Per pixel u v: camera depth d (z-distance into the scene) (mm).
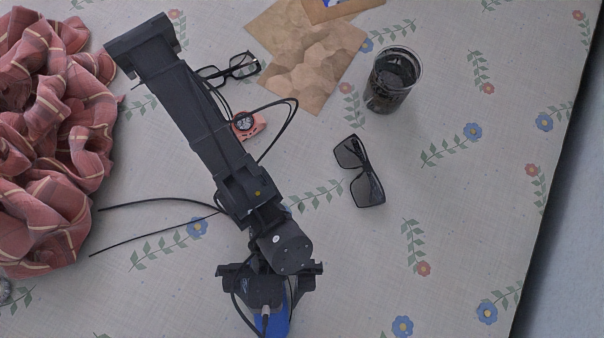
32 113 662
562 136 811
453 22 864
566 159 893
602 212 704
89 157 661
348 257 705
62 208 659
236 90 791
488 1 884
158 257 692
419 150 772
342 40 833
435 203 743
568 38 866
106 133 724
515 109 809
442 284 700
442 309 688
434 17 865
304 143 765
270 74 803
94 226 700
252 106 783
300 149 762
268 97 790
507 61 841
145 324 659
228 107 715
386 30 849
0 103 712
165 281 680
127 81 788
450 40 850
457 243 723
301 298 681
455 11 873
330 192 738
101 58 764
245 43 824
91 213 709
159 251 695
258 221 509
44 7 831
